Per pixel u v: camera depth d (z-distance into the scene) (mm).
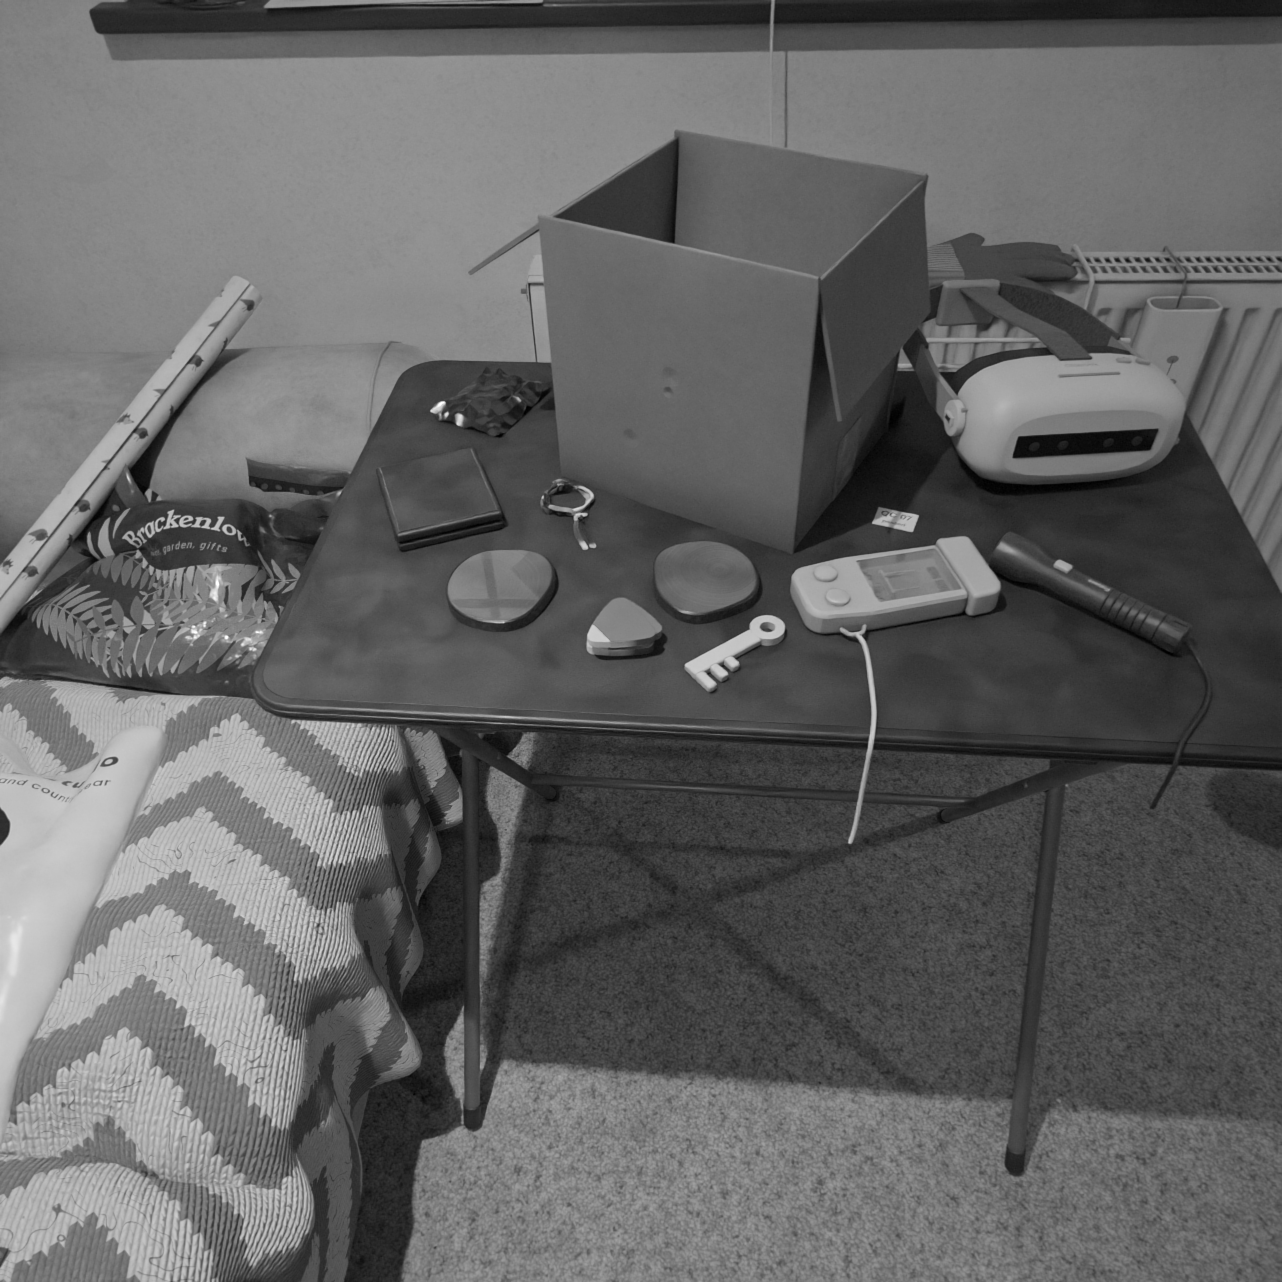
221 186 1275
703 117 1198
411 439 993
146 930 911
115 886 963
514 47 1156
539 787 1440
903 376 1055
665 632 794
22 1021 840
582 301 809
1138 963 1387
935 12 1090
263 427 1207
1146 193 1236
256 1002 889
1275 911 1438
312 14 1115
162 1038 852
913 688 746
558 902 1474
